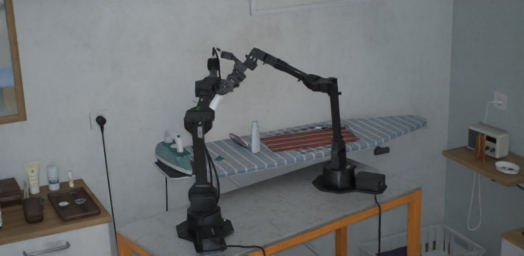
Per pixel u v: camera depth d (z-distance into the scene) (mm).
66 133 3572
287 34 3895
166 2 3602
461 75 4285
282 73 3941
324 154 3648
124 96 3638
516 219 4086
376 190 3432
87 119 3595
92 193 3490
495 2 3969
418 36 4215
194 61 3733
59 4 3411
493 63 4051
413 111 4332
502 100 4020
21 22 3366
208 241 2965
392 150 4343
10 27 3332
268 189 3507
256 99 3919
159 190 3834
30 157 3534
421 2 4167
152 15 3592
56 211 3307
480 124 4060
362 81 4146
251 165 3524
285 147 3707
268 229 3145
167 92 3719
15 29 3342
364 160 4284
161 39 3639
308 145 3721
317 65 4010
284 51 3913
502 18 3944
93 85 3565
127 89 3635
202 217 3060
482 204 4302
